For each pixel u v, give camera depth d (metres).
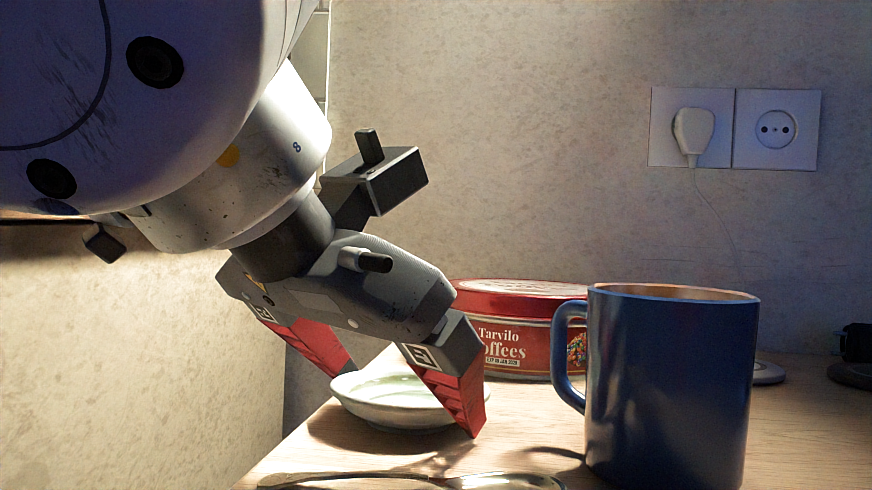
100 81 0.114
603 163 0.768
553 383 0.403
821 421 0.472
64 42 0.110
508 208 0.784
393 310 0.309
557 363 0.402
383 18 0.796
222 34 0.110
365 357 0.812
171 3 0.105
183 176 0.131
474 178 0.788
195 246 0.296
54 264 0.400
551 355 0.404
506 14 0.778
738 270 0.722
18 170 0.127
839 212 0.737
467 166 0.789
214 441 0.621
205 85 0.115
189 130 0.120
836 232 0.738
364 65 0.801
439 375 0.353
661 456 0.321
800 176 0.741
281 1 0.122
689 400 0.317
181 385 0.556
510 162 0.782
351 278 0.320
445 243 0.795
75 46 0.110
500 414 0.455
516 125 0.780
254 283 0.370
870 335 0.662
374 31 0.798
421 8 0.790
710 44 0.749
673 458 0.320
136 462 0.496
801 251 0.743
